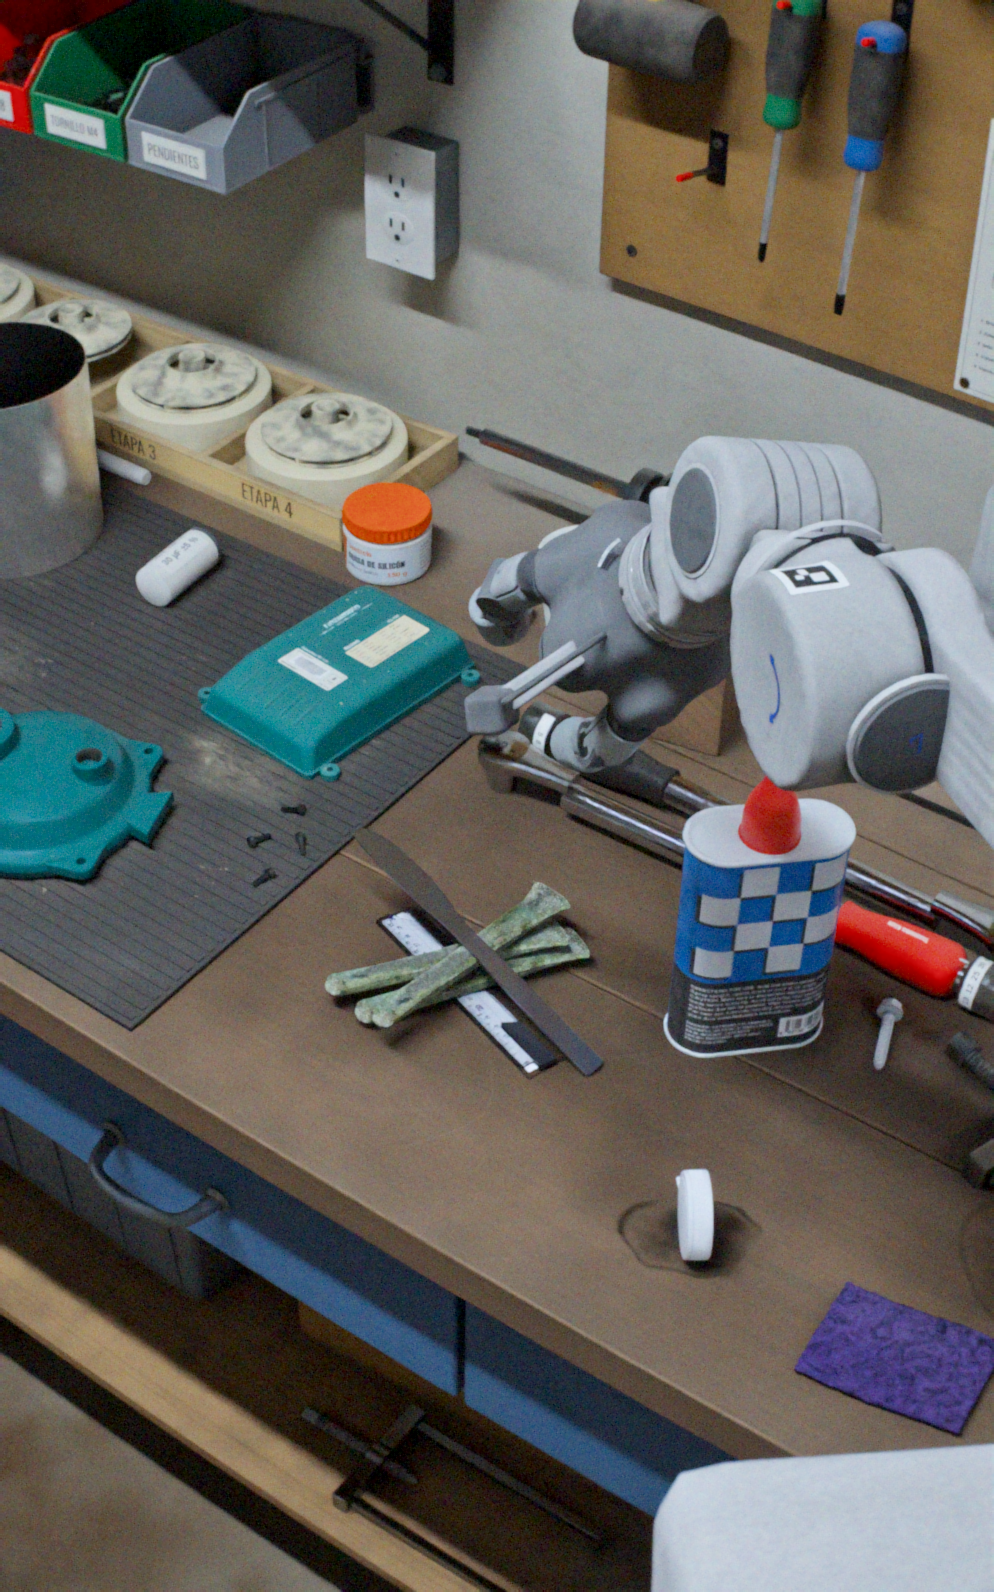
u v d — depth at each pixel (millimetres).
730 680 1531
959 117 1387
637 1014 1369
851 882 1433
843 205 1483
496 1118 1302
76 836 1452
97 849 1453
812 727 763
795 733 777
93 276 2048
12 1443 2123
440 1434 1885
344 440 1785
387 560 1704
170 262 1970
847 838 1252
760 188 1518
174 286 1985
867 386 1579
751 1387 1153
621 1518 1835
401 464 1807
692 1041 1335
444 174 1680
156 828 1479
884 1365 1156
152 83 1639
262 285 1913
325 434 1786
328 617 1624
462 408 1847
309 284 1876
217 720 1578
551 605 995
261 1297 2016
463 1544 1814
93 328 1931
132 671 1627
